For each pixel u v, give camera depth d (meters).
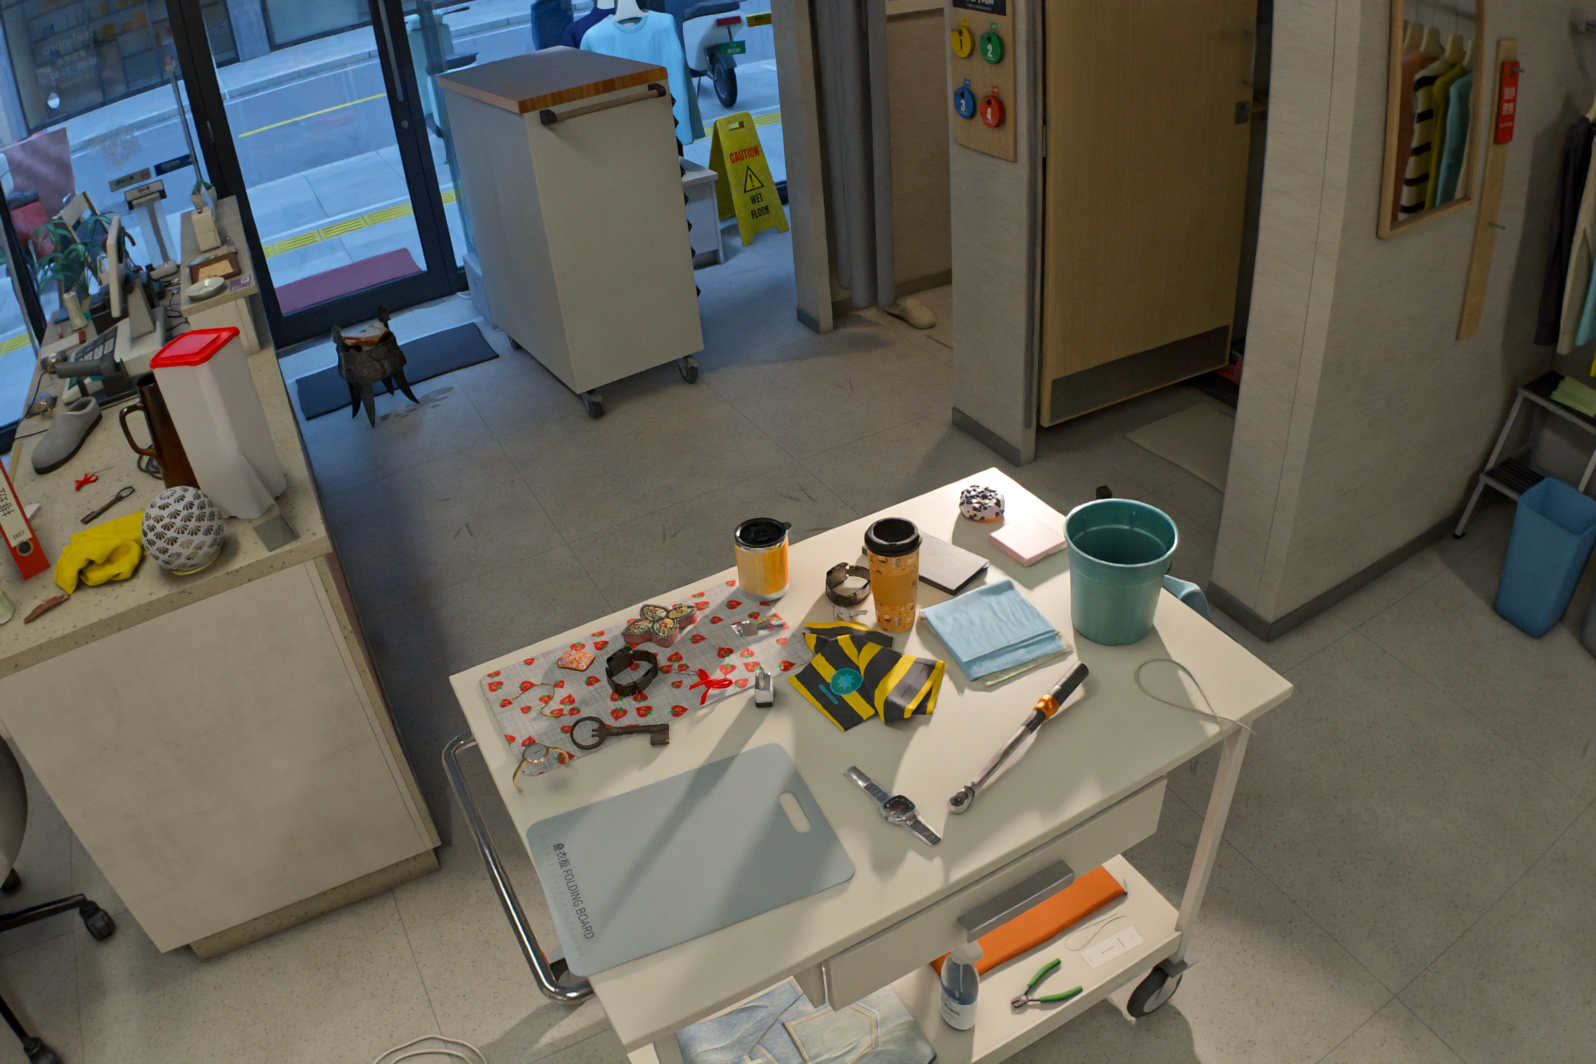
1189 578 2.936
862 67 3.649
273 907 2.168
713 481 3.568
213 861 2.041
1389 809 2.205
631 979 1.177
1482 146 2.175
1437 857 2.077
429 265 5.087
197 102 4.187
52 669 1.691
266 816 2.053
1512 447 2.975
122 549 1.817
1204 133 3.068
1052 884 1.304
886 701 1.458
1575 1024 1.673
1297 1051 1.787
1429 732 2.367
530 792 1.422
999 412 3.466
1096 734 1.409
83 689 1.738
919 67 4.131
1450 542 2.938
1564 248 2.325
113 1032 2.010
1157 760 1.359
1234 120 3.093
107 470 2.151
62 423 2.228
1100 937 1.803
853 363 4.164
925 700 1.488
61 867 2.405
